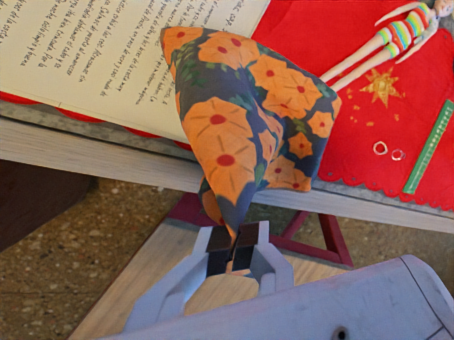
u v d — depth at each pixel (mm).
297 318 76
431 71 363
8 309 559
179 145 221
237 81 178
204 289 331
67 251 596
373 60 287
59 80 173
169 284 78
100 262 635
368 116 322
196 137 132
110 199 620
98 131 192
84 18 173
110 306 279
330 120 267
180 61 176
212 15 212
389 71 324
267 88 228
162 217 688
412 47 335
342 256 496
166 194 682
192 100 148
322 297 85
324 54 274
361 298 89
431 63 359
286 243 417
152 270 294
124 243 654
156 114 205
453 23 367
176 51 185
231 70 180
